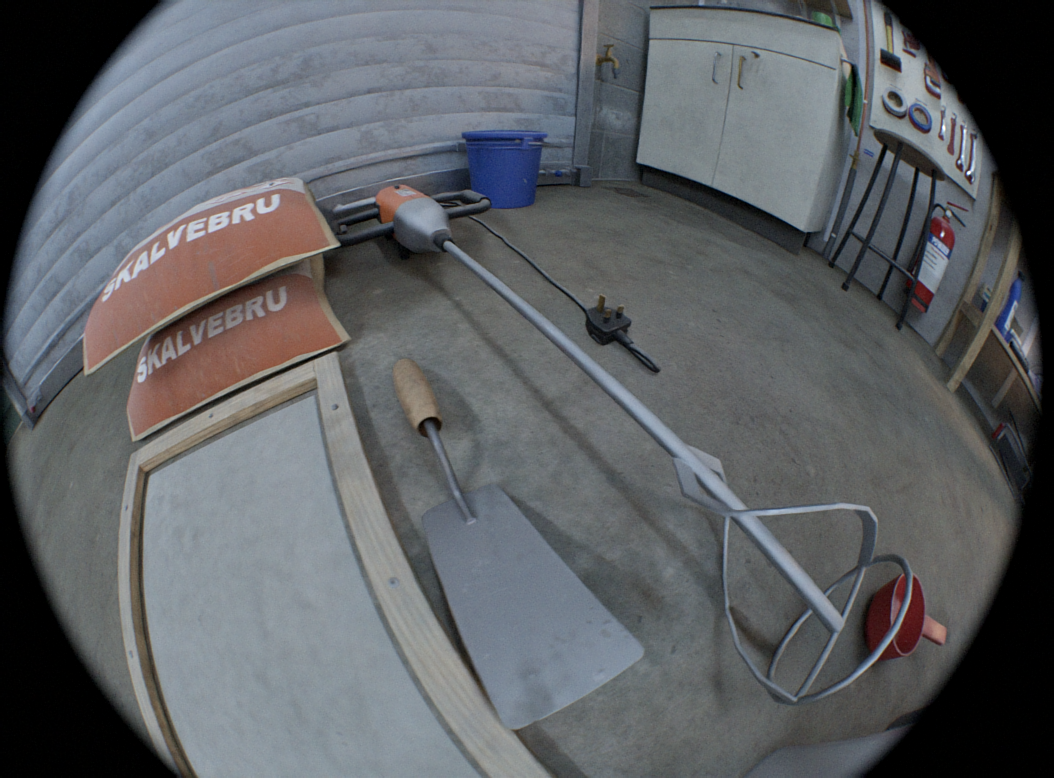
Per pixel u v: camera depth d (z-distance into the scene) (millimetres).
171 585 129
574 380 337
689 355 374
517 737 107
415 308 427
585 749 106
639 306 449
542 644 131
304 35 336
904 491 200
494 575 175
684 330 412
